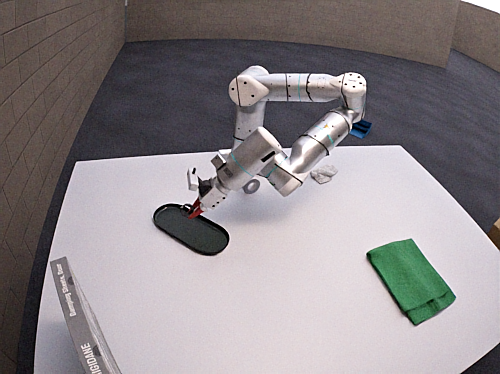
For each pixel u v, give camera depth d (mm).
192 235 1069
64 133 2712
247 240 1081
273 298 893
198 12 7342
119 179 1287
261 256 1027
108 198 1181
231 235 1093
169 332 764
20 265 1526
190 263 973
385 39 8945
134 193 1223
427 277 952
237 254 1025
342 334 797
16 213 1577
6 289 1276
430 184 1485
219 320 816
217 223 1135
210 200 986
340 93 1059
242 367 703
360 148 1714
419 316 828
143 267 935
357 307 876
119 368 648
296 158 1019
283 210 1226
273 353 743
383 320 835
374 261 1003
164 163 1415
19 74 1595
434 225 1216
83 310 514
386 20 8541
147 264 947
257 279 948
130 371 648
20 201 1655
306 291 922
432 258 1054
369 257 1030
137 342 722
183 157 1469
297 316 845
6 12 1234
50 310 738
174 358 702
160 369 669
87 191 1200
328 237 1123
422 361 703
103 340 638
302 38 8426
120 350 692
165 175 1342
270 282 942
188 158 1466
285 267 996
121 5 6115
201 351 730
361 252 1070
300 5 7810
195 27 7568
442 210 1309
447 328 791
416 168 1605
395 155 1698
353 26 8488
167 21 7276
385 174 1516
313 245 1085
